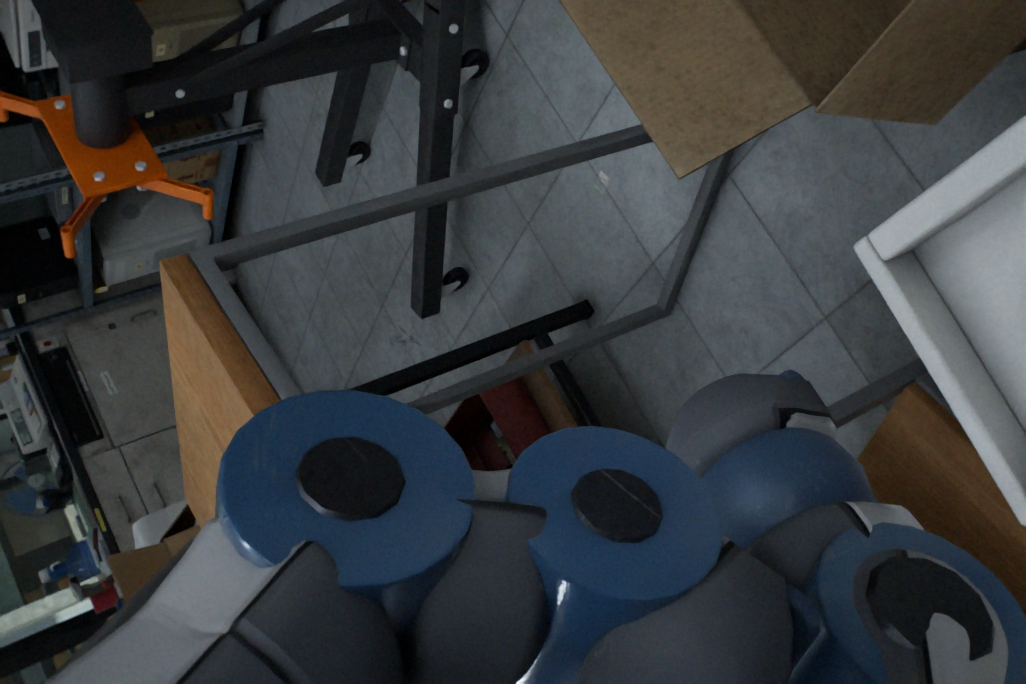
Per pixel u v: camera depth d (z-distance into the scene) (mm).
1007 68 1301
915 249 854
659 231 1982
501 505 93
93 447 3847
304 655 78
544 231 2312
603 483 98
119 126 1986
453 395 1769
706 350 1980
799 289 1729
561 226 2250
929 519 1316
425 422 99
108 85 1900
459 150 2506
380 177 2914
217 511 89
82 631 5495
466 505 92
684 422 141
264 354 1135
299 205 3502
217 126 3585
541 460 100
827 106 920
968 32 856
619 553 93
